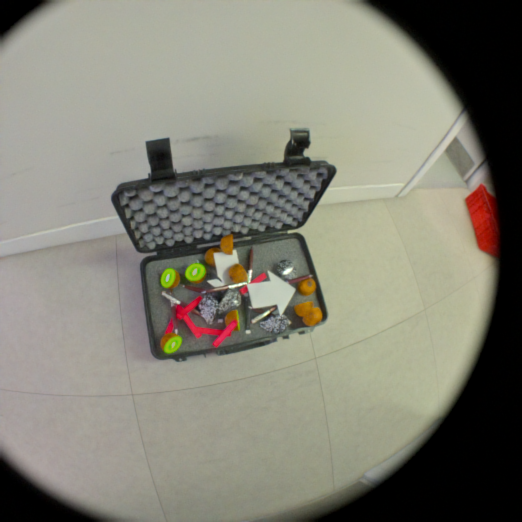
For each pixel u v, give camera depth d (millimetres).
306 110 559
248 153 688
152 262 753
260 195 598
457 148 1141
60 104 420
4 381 670
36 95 376
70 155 558
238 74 451
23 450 556
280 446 632
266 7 305
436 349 731
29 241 833
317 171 548
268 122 589
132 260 892
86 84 399
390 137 662
